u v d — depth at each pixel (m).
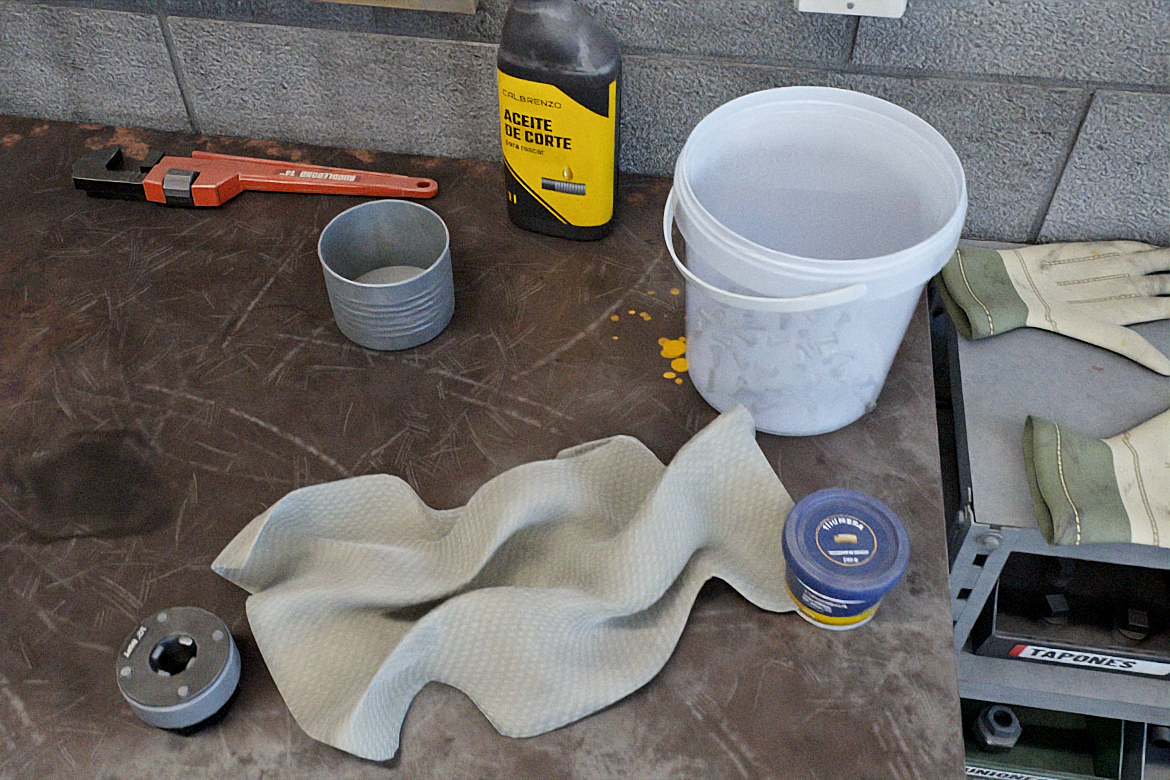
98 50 1.071
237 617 0.770
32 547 0.807
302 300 0.968
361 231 0.953
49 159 1.092
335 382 0.908
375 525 0.794
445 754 0.708
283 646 0.736
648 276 0.988
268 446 0.866
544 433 0.874
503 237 1.021
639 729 0.718
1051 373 0.968
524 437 0.871
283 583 0.757
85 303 0.966
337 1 0.972
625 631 0.753
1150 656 0.996
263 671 0.745
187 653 0.716
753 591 0.766
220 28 1.031
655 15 0.961
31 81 1.109
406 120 1.077
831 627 0.761
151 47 1.059
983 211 1.063
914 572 0.793
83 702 0.731
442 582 0.733
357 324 0.912
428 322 0.921
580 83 0.893
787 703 0.730
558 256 1.005
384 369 0.917
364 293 0.881
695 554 0.782
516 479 0.756
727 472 0.786
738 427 0.779
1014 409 0.942
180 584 0.787
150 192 1.033
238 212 1.043
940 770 0.702
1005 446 0.917
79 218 1.037
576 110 0.911
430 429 0.877
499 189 1.065
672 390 0.902
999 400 0.948
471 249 1.010
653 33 0.974
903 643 0.758
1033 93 0.966
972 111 0.987
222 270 0.992
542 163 0.959
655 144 1.058
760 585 0.773
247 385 0.906
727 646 0.756
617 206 1.049
